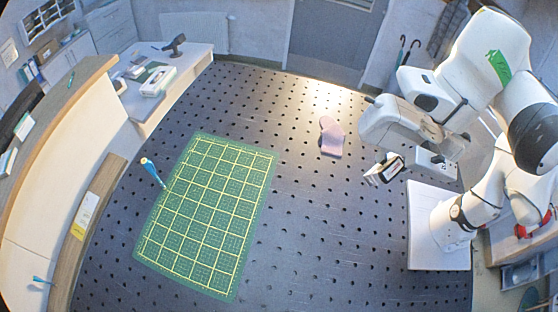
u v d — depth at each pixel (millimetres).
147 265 405
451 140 254
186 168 582
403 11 1518
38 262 303
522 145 121
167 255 432
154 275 396
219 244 472
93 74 480
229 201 542
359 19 1738
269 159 633
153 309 344
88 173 635
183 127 674
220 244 472
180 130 665
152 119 1162
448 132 261
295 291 427
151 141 625
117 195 497
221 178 578
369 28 1783
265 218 529
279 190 580
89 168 638
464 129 205
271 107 770
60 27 1119
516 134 130
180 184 550
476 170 1114
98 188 643
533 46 764
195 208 517
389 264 476
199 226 490
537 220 179
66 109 400
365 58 2074
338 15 1765
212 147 636
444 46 1332
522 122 119
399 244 511
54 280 355
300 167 640
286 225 524
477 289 1063
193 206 519
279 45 2215
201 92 788
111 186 668
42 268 316
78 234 511
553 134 78
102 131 687
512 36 95
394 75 1950
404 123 245
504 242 1061
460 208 426
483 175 1061
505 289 930
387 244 511
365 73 2224
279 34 2100
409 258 478
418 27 1587
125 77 1033
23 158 259
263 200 555
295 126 727
